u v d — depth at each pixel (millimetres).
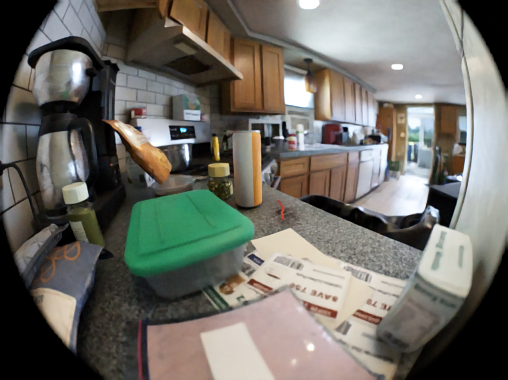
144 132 450
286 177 1433
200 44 618
